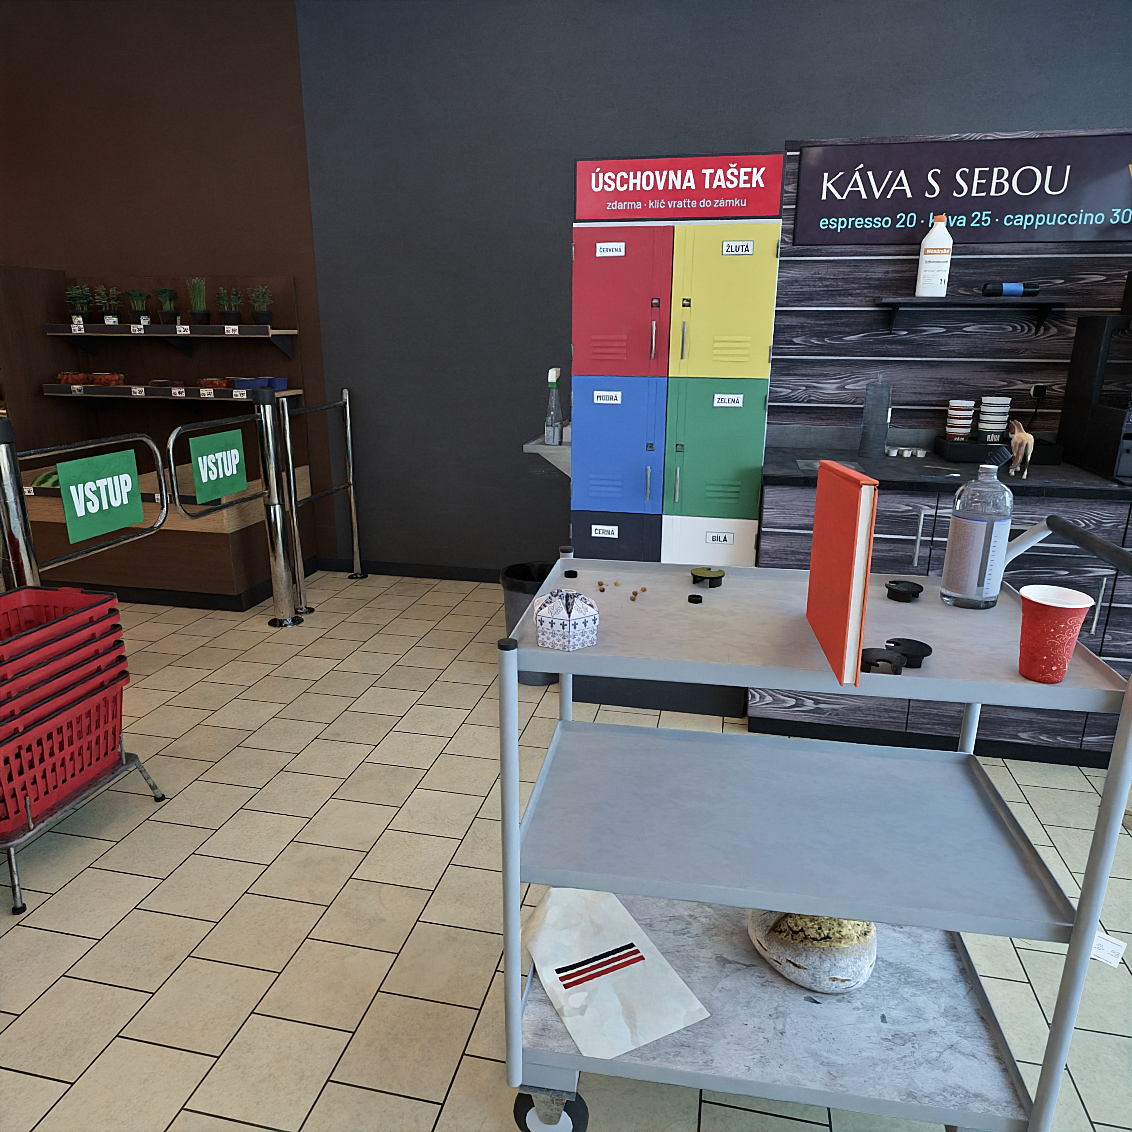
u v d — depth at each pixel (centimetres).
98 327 404.6
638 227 238.4
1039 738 243.6
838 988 133.0
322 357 413.9
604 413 255.7
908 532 235.0
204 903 187.7
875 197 264.6
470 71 361.7
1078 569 228.1
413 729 270.5
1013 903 109.4
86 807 224.9
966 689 96.2
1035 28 314.6
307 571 436.2
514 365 394.2
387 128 376.0
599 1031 127.8
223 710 282.9
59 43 397.5
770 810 130.3
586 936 147.9
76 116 406.0
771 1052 124.4
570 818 127.8
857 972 133.3
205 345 423.6
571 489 264.2
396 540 433.9
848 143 262.5
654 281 241.6
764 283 235.4
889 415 264.2
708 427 250.1
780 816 128.7
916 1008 132.8
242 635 352.5
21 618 214.0
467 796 231.8
